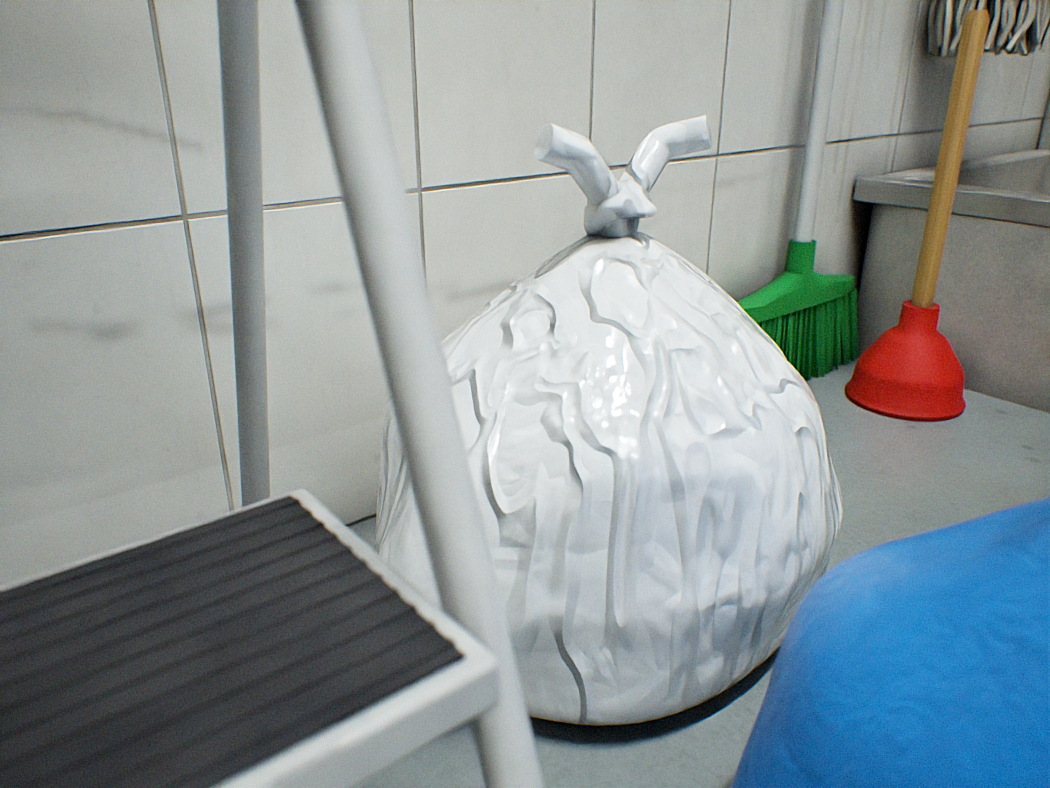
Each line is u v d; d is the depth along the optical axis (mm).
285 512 352
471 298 784
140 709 247
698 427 476
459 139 723
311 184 651
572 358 485
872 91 1102
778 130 1001
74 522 614
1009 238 1001
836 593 356
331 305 694
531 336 503
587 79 793
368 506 783
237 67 399
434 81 691
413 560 492
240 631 279
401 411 285
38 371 568
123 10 535
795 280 1037
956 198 1036
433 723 259
